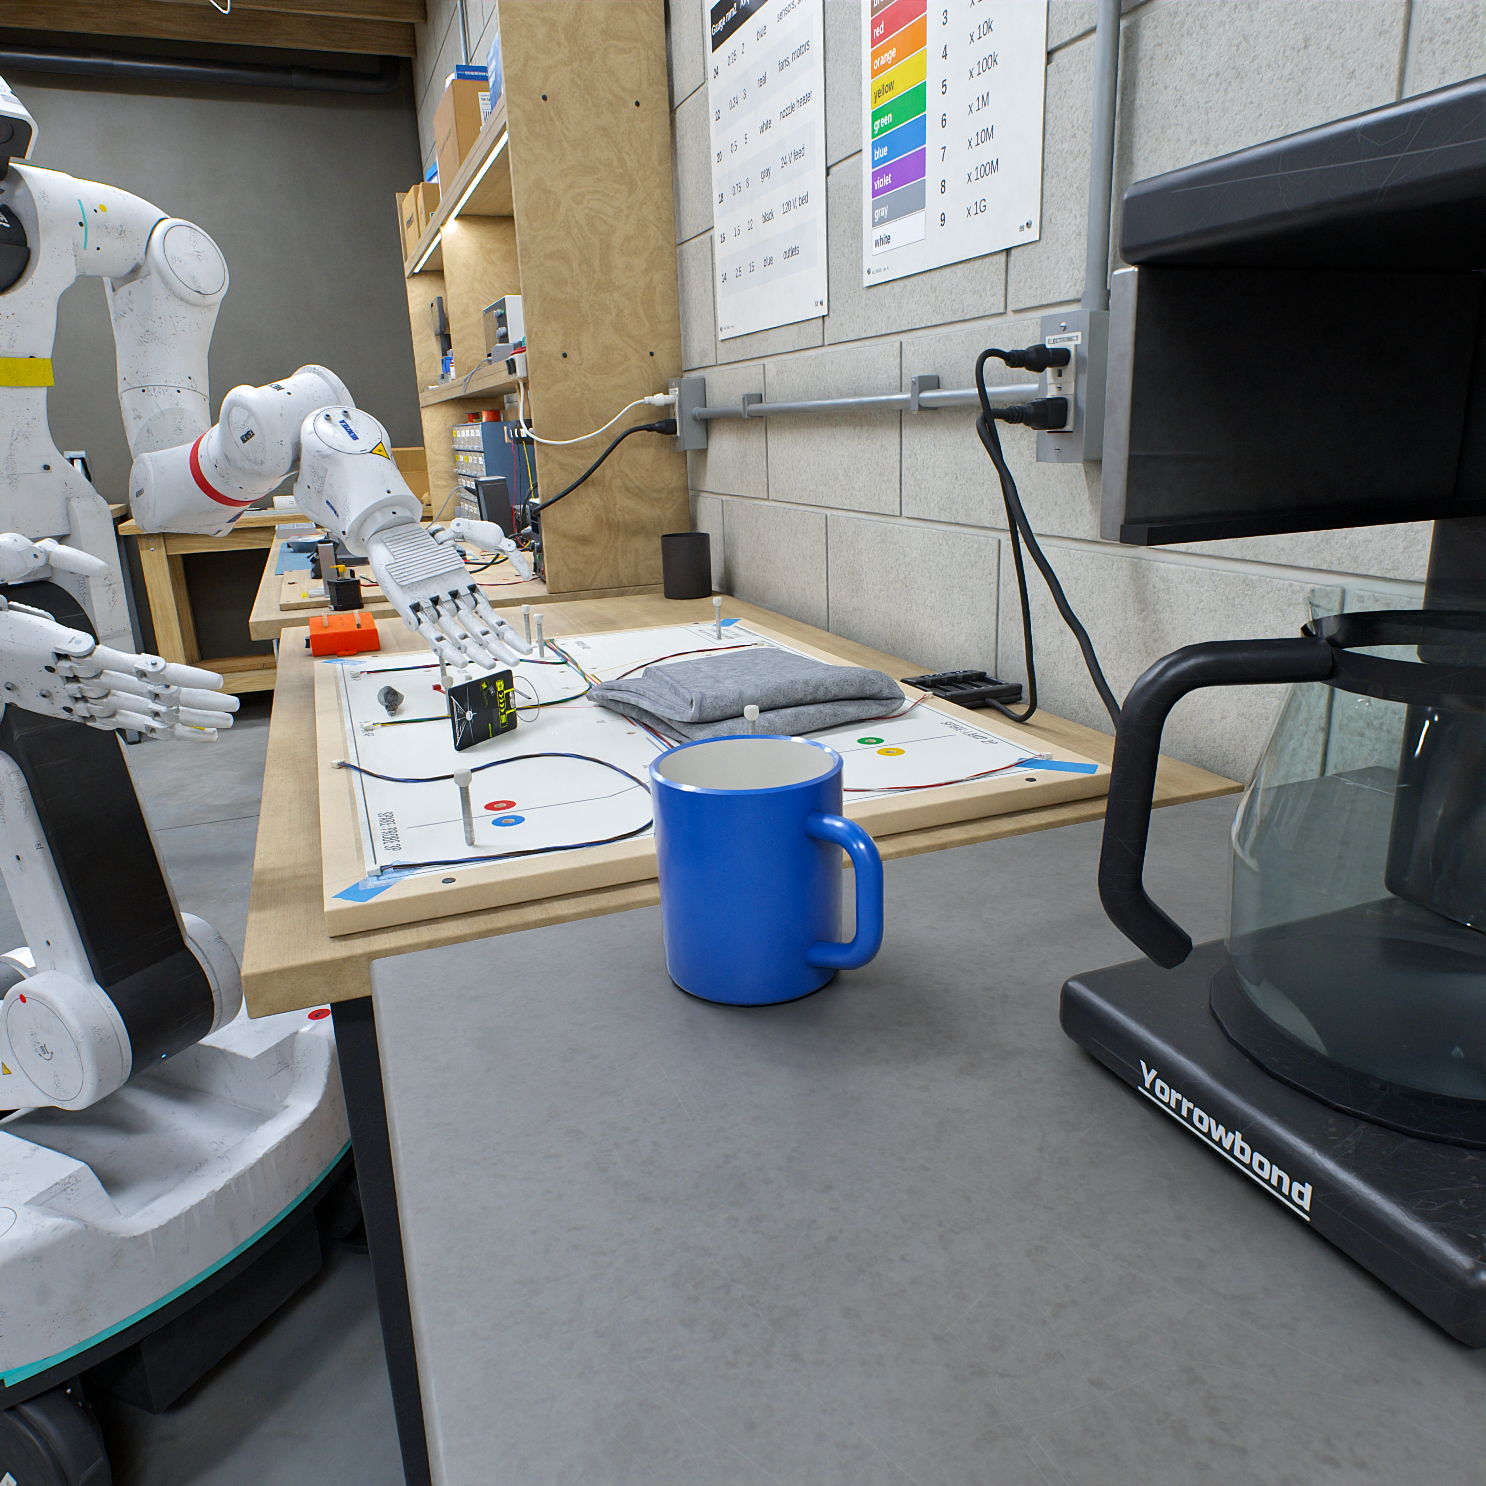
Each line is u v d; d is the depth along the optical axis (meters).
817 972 0.458
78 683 0.680
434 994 0.475
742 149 1.553
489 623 1.002
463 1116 0.389
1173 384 0.354
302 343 4.755
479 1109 0.393
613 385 1.856
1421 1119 0.316
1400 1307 0.292
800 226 1.415
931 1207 0.336
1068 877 0.569
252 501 1.150
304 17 4.297
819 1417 0.266
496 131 1.793
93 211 1.145
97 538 1.203
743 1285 0.308
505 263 2.614
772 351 1.557
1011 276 1.024
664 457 1.918
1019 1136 0.367
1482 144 0.237
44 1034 1.194
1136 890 0.343
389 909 0.631
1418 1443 0.254
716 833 0.430
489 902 0.652
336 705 1.092
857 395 1.339
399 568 0.980
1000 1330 0.290
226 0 3.865
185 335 1.252
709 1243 0.324
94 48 4.123
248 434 1.012
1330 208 0.274
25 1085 1.242
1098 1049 0.392
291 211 4.621
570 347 1.816
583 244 1.784
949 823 0.761
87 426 4.545
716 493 1.861
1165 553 0.891
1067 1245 0.318
